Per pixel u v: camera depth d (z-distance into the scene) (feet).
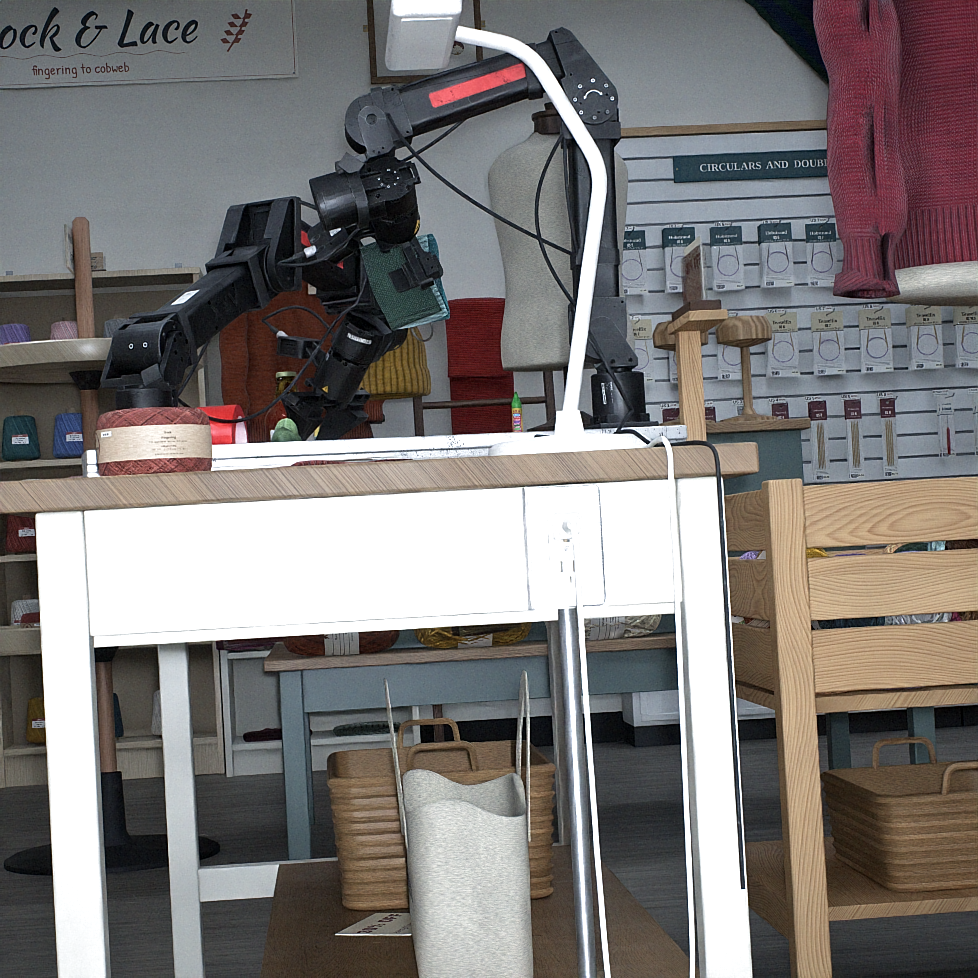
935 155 6.892
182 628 6.551
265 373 22.018
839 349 23.318
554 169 16.160
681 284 23.141
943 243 6.831
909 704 8.772
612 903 8.992
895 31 6.773
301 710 14.874
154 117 23.079
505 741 10.457
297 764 14.860
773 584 8.726
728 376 23.231
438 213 23.278
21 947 12.440
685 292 23.305
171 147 23.082
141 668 22.837
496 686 15.048
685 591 6.636
